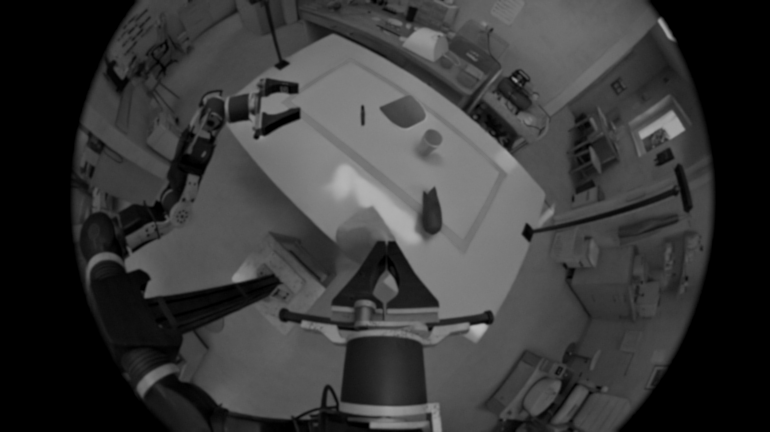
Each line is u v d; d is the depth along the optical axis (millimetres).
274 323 627
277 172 557
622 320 817
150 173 768
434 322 123
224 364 742
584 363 966
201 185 1096
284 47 1628
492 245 627
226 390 634
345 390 73
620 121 1431
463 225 625
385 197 602
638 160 969
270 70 662
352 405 62
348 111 663
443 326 123
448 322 126
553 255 1527
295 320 124
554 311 1370
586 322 1412
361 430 54
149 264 732
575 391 559
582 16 325
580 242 1361
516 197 704
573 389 604
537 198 732
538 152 1860
